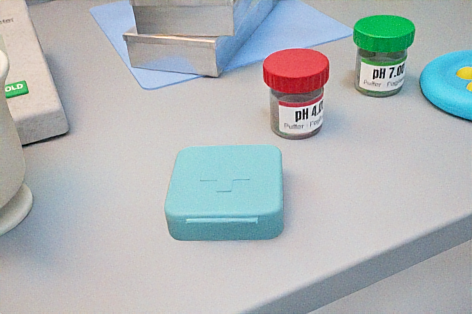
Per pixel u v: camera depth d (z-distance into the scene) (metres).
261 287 0.298
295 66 0.390
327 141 0.412
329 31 0.584
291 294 0.296
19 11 0.500
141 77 0.523
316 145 0.409
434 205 0.343
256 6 0.588
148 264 0.318
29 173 0.405
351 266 0.308
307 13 0.633
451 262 0.385
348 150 0.400
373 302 0.366
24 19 0.493
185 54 0.508
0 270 0.323
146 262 0.320
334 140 0.413
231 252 0.322
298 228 0.335
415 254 0.332
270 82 0.390
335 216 0.341
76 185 0.388
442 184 0.360
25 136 0.429
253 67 0.529
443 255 0.374
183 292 0.299
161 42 0.508
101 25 0.649
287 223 0.339
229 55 0.532
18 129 0.424
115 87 0.514
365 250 0.315
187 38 0.497
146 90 0.504
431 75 0.446
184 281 0.305
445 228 0.331
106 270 0.317
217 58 0.503
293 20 0.618
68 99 0.501
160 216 0.353
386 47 0.426
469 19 0.589
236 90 0.492
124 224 0.349
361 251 0.315
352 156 0.394
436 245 0.338
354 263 0.309
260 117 0.449
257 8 0.592
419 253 0.334
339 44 0.559
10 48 0.467
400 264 0.331
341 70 0.510
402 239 0.321
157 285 0.304
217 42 0.493
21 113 0.421
